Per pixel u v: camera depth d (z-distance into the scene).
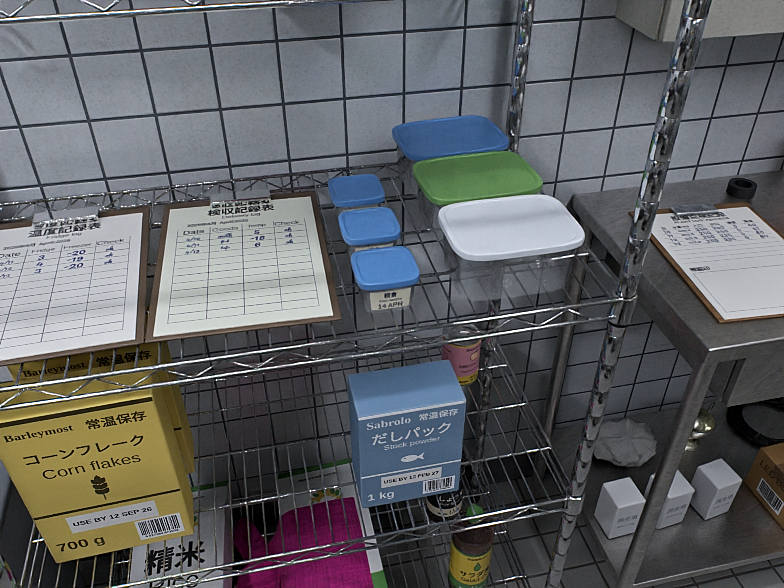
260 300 0.860
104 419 0.885
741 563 1.429
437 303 1.412
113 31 0.981
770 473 1.490
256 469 1.592
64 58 0.988
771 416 1.740
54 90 1.010
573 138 1.248
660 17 1.007
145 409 0.892
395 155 1.192
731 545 1.453
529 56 1.137
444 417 1.011
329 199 1.215
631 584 1.358
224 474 1.579
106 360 0.978
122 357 0.982
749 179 1.360
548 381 1.629
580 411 1.723
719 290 1.065
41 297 0.867
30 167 1.069
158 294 0.874
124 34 0.986
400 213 1.264
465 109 1.169
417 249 1.320
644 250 0.827
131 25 0.981
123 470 0.947
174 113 1.068
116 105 1.042
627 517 1.430
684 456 1.641
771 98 1.289
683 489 1.433
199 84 1.050
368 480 1.060
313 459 1.614
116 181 1.112
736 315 1.017
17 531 1.211
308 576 1.322
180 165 1.120
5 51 0.966
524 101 1.184
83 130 1.053
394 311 1.400
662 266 1.126
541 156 1.257
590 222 1.263
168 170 1.120
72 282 0.892
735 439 1.681
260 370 0.810
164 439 0.932
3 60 0.972
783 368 1.046
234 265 0.921
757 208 1.271
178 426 1.086
